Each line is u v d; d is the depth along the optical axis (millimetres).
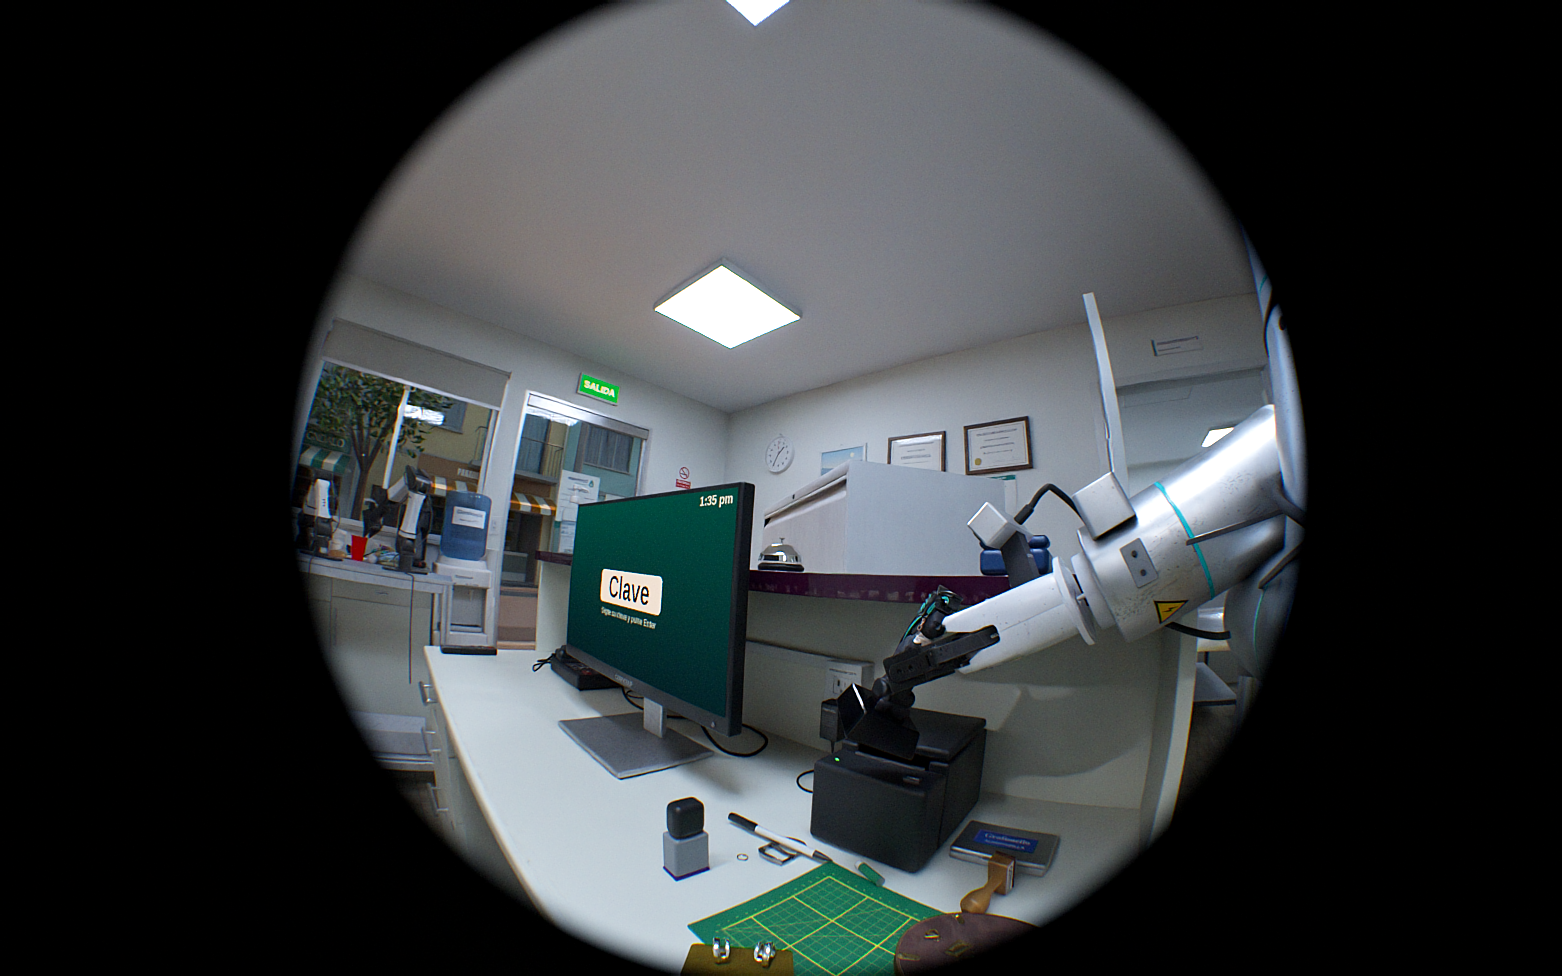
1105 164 1136
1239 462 199
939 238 1717
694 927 244
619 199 1536
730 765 609
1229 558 197
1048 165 1221
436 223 1472
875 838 365
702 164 1387
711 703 516
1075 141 1084
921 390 2799
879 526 976
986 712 544
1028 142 1146
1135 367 1932
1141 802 363
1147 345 1896
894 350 2746
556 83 958
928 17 779
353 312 1677
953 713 575
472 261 1797
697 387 3481
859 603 720
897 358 2848
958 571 1015
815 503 1216
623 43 864
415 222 1426
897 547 979
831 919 266
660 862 335
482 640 1882
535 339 2662
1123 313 1991
